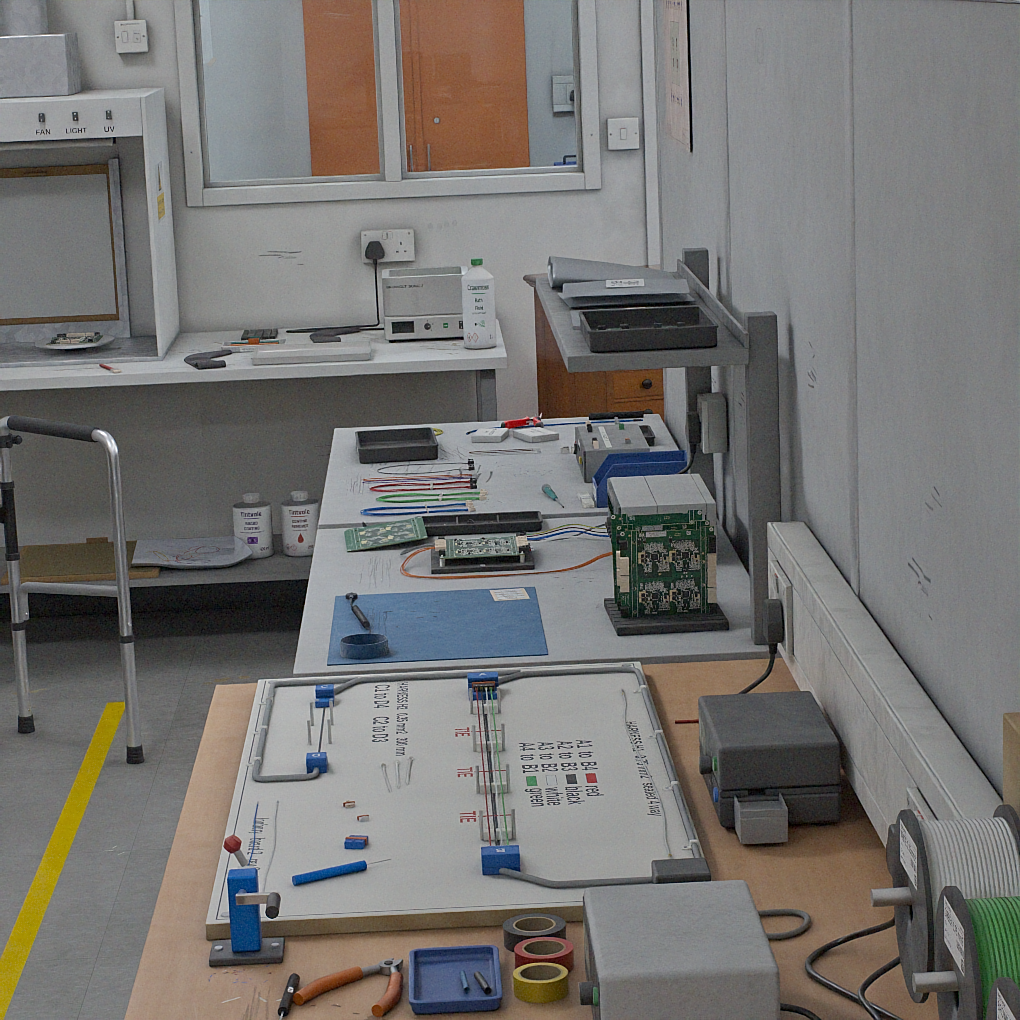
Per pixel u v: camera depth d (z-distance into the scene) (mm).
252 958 2492
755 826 2755
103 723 6420
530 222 7346
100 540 7360
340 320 7384
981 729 2372
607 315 3681
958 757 2394
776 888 2640
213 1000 2411
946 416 2467
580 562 4114
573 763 3020
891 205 2705
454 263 7362
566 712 3227
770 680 3399
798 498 3503
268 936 2562
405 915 2562
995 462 2261
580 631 3689
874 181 2800
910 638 2711
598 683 3351
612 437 4845
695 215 4662
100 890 5239
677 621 3672
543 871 2664
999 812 1767
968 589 2401
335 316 7381
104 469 7447
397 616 3809
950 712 2514
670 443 5095
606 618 3756
